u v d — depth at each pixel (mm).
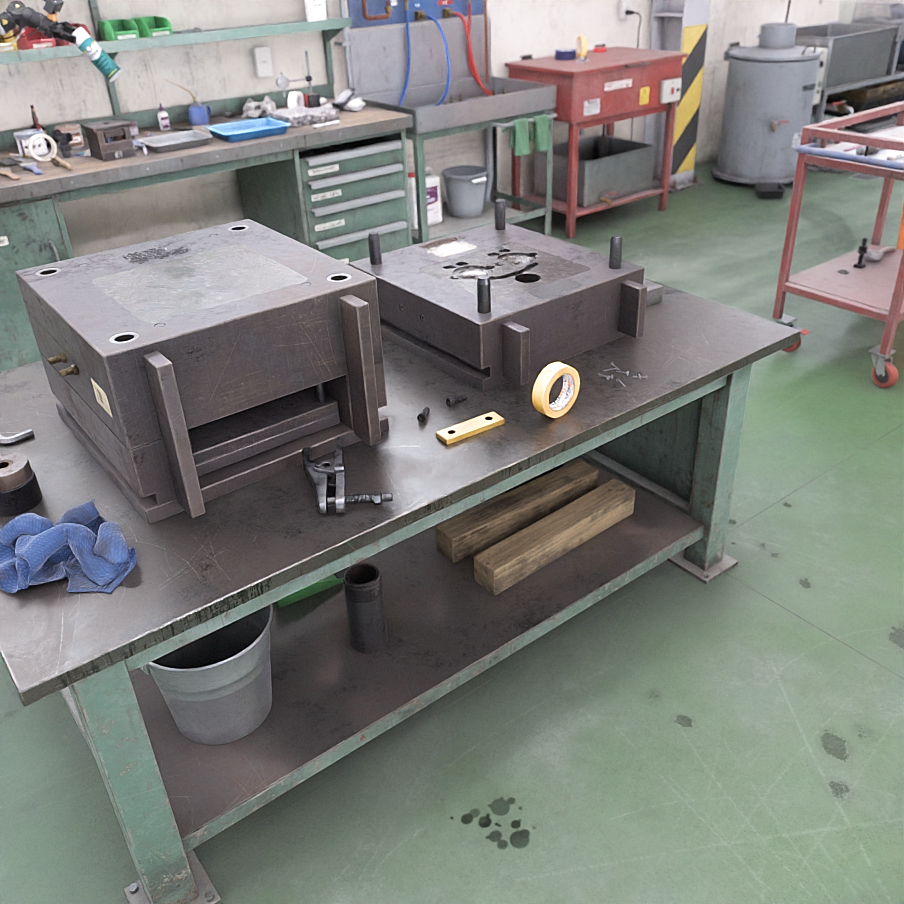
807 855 1704
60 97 3663
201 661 1910
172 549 1434
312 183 3785
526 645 2224
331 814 1819
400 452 1673
